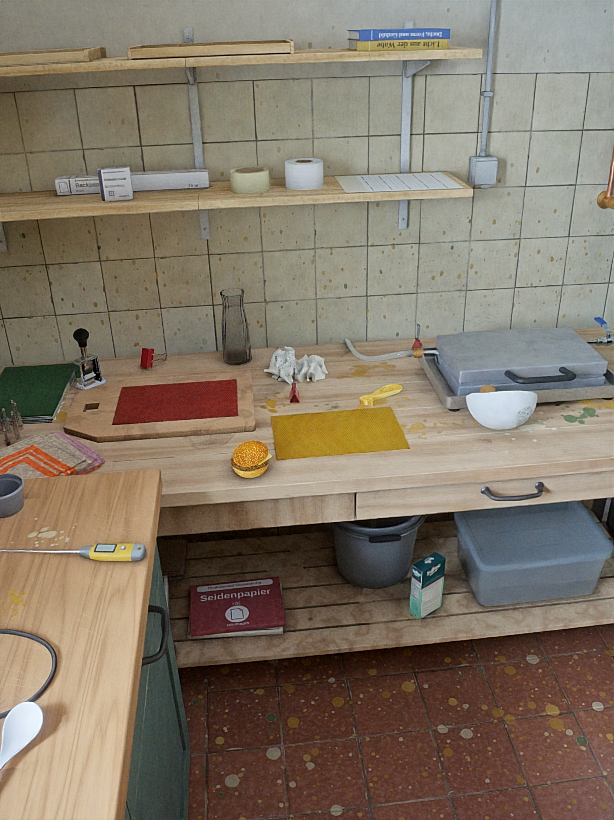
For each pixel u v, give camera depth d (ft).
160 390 6.211
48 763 2.873
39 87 6.008
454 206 6.861
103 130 6.220
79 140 6.237
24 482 4.667
